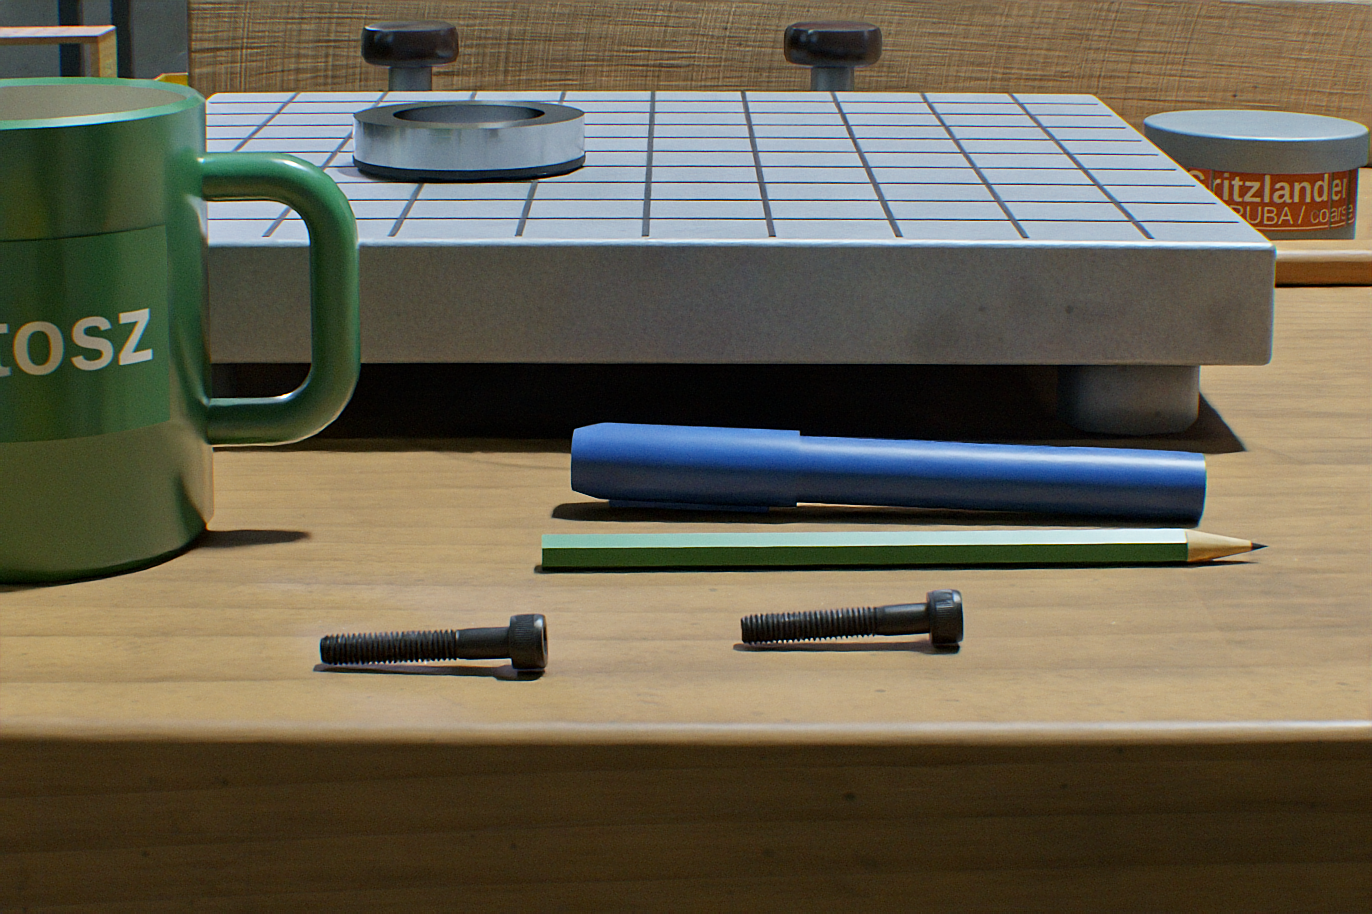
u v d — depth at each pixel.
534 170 0.760
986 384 0.750
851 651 0.528
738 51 1.139
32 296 0.551
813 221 0.695
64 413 0.559
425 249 0.669
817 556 0.579
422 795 0.490
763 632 0.528
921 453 0.615
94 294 0.557
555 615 0.550
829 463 0.614
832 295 0.672
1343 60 1.140
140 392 0.568
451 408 0.721
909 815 0.491
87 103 0.616
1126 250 0.670
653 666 0.519
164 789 0.489
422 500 0.633
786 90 1.142
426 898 0.494
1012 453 0.615
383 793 0.489
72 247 0.552
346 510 0.624
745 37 1.137
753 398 0.733
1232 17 1.136
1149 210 0.716
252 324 0.673
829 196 0.734
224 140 0.840
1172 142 0.964
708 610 0.553
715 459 0.614
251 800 0.490
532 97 0.942
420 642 0.514
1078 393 0.699
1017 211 0.712
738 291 0.672
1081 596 0.563
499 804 0.490
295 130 0.861
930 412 0.718
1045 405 0.727
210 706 0.496
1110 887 0.494
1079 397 0.699
